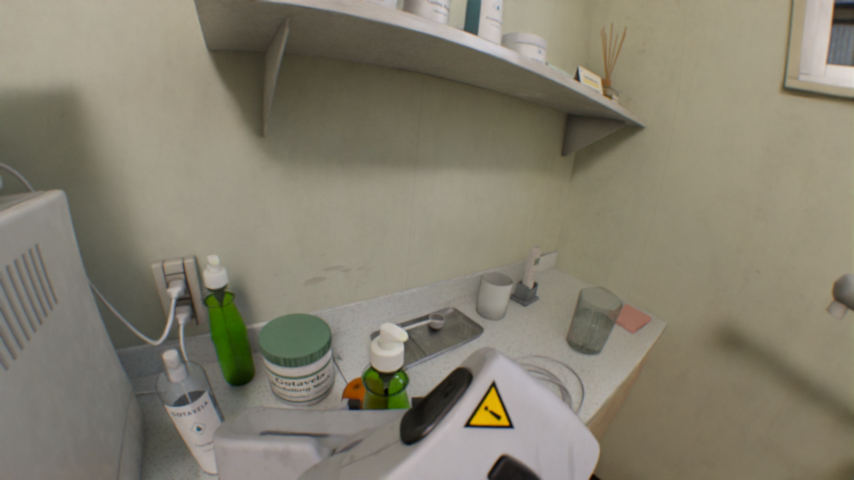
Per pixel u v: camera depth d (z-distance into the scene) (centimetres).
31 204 15.0
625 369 55.8
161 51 29.5
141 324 38.3
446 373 53.8
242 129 40.4
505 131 72.3
